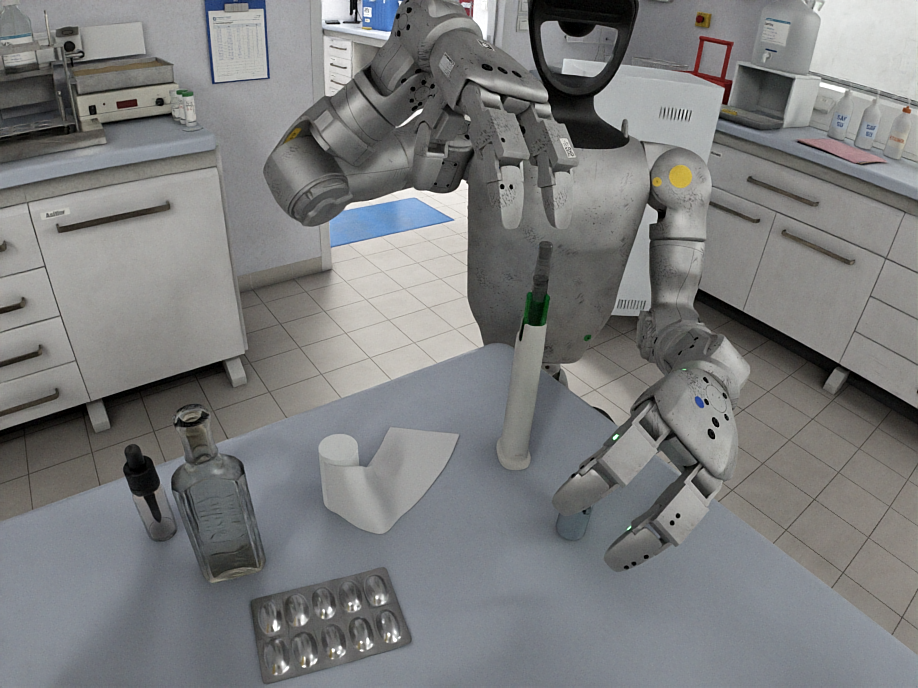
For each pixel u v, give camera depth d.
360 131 0.491
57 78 1.703
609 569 0.435
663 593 0.417
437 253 2.986
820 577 1.426
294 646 0.364
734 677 0.359
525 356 0.461
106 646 0.347
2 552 0.395
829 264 1.981
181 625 0.369
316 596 0.394
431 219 3.373
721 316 2.625
